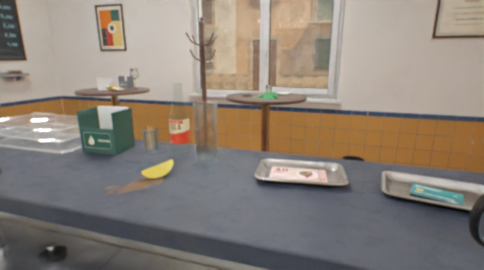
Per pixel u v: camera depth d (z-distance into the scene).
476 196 0.543
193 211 0.486
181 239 0.435
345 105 2.756
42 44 3.474
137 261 0.648
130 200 0.523
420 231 0.432
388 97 2.629
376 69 2.601
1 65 3.061
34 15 3.357
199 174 0.643
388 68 2.571
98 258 0.657
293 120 2.938
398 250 0.388
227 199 0.528
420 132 2.619
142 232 0.455
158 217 0.467
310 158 0.752
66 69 3.642
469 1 2.280
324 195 0.546
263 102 1.930
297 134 2.962
